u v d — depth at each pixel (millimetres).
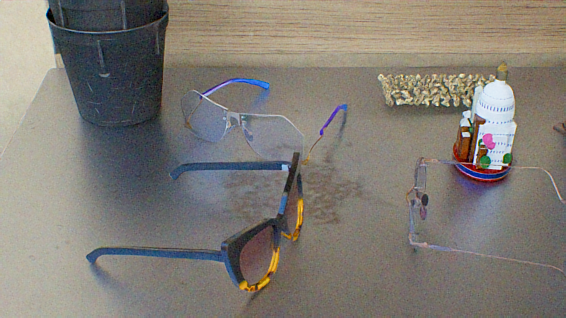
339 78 937
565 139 816
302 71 953
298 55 1029
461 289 612
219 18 962
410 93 904
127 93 803
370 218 692
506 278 623
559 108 876
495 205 711
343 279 620
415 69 961
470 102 863
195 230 674
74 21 752
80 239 662
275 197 719
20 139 805
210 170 757
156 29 780
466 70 960
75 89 815
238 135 816
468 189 733
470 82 902
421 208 667
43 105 870
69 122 837
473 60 1040
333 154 785
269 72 949
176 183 737
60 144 797
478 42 991
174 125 833
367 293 606
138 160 772
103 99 804
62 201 710
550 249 656
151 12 773
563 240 667
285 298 601
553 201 717
